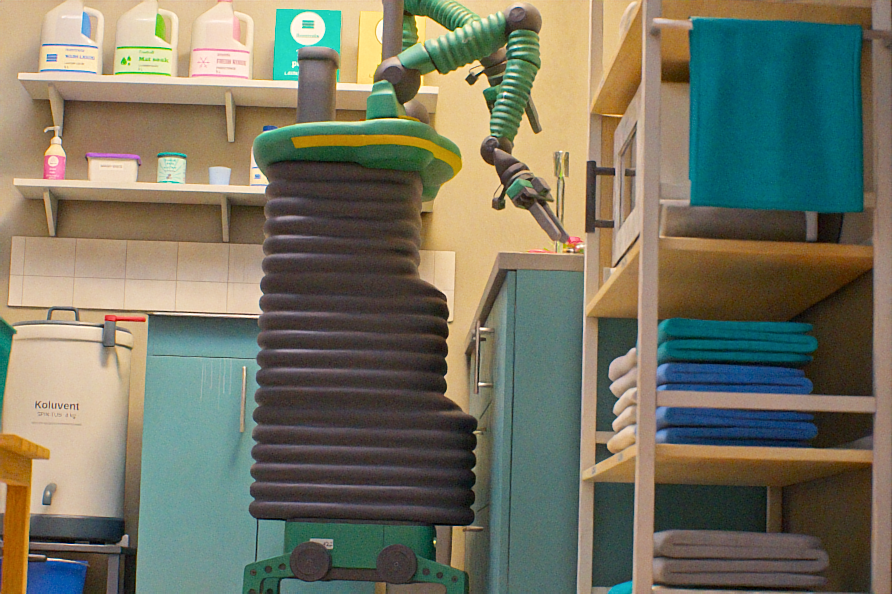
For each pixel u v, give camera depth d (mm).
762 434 3272
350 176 4534
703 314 4024
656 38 3274
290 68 5709
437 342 4526
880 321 3228
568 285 4173
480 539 4877
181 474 5131
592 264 4126
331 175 4535
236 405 5161
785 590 3272
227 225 5736
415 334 4505
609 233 4142
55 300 5752
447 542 5151
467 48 4465
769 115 3191
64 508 5250
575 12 5938
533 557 4096
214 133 5844
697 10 3386
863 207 3182
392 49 4710
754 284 3605
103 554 5671
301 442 4504
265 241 4557
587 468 4070
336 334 4499
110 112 5839
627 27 3537
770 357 3294
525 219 5850
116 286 5765
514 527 4102
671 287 3673
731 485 4132
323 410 4497
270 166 4575
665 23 3218
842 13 3368
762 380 3293
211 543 5112
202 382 5165
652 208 3236
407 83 4474
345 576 4457
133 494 5697
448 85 5892
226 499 5128
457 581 4393
